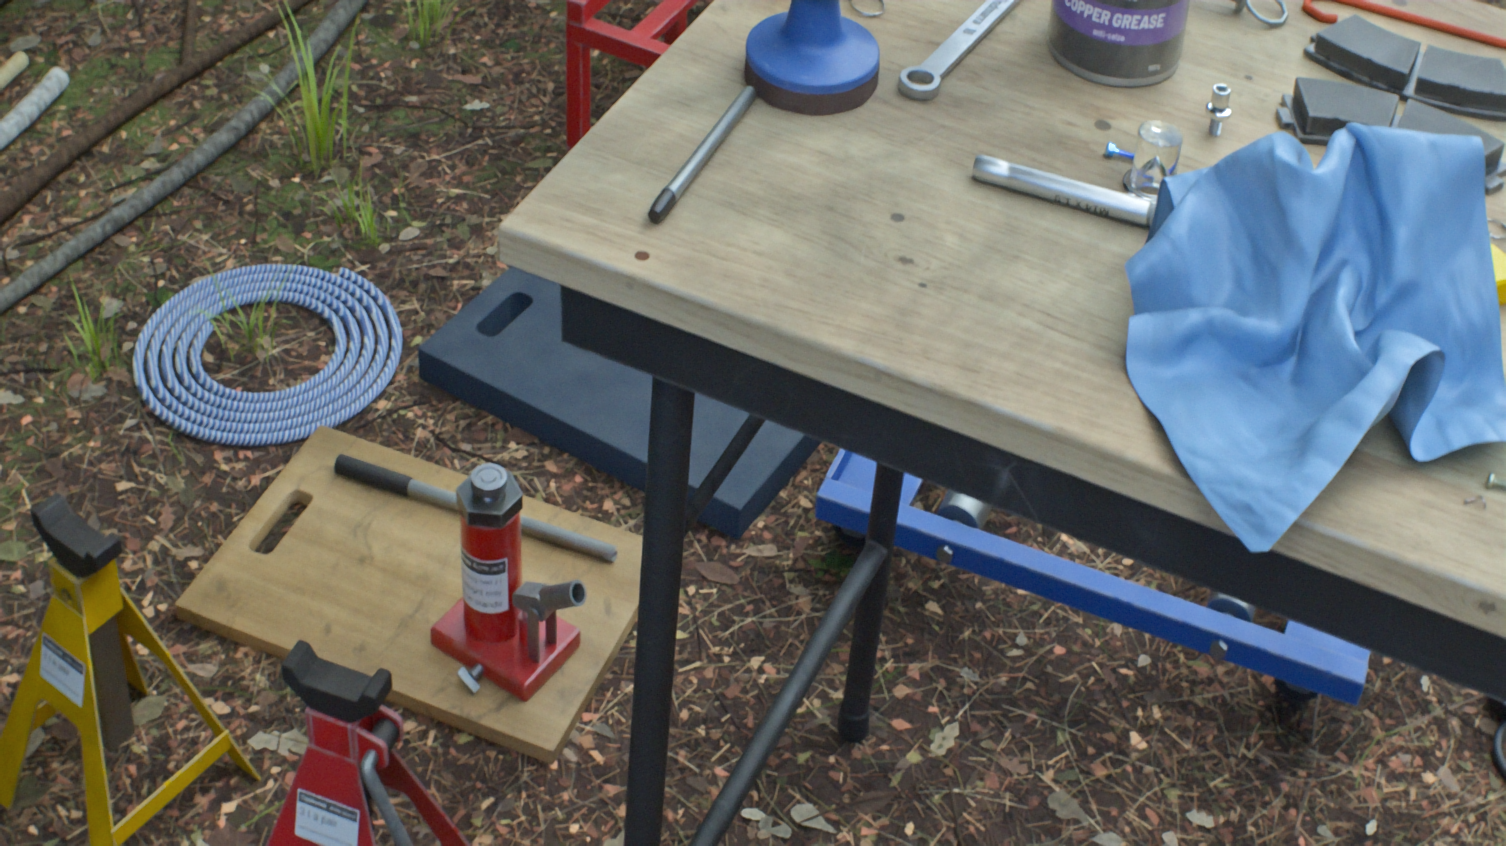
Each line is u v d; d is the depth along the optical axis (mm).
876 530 1947
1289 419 1126
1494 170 1331
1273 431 1114
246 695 2091
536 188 1259
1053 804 2052
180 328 2510
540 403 2395
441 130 2879
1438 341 1147
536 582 2081
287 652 2124
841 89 1332
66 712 1881
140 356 2464
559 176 1270
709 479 1421
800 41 1340
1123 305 1207
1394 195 1138
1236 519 1054
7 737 1942
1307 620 1112
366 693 1696
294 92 2932
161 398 2414
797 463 2390
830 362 1166
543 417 2390
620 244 1221
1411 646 1090
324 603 2171
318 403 2419
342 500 2289
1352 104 1353
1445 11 1500
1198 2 1483
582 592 2042
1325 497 1092
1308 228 1119
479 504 2028
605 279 1211
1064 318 1194
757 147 1306
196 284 2572
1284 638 2086
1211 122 1347
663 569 1363
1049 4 1466
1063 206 1278
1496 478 1103
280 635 2133
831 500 2202
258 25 3029
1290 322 1130
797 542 2308
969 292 1207
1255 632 2090
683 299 1192
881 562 1957
